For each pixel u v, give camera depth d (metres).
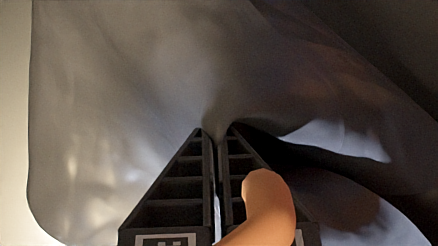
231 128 0.312
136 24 0.335
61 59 0.383
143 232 0.252
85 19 0.362
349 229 0.336
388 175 0.351
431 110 0.425
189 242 0.247
